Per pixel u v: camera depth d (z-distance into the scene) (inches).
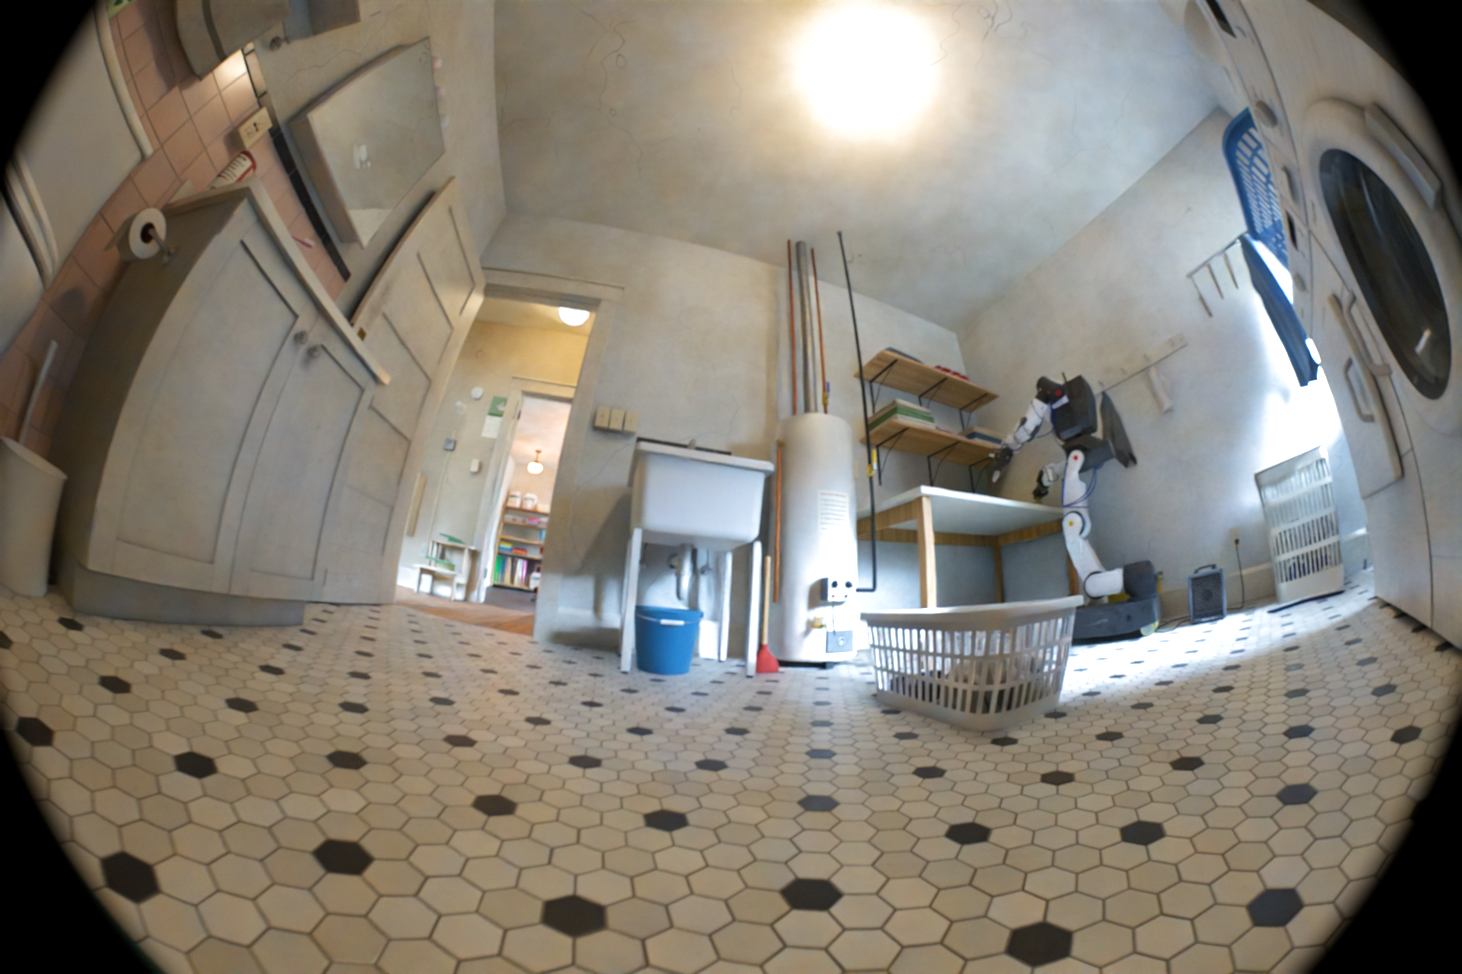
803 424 77.07
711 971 4.70
